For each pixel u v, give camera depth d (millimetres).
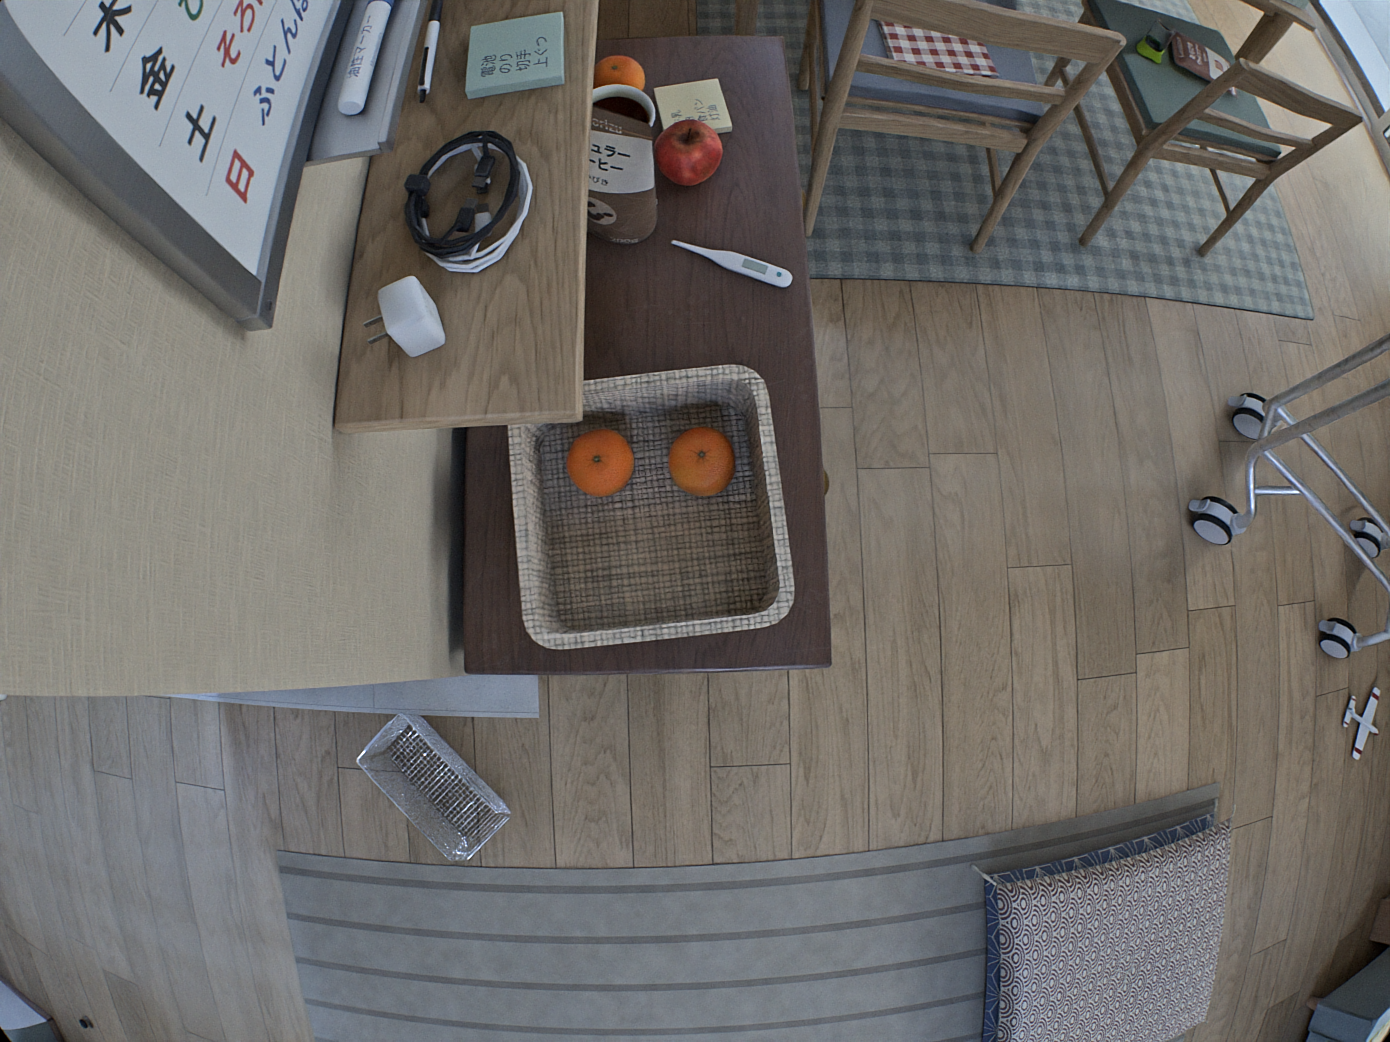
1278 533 1566
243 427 387
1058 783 1482
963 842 1462
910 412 1606
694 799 1483
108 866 1424
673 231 830
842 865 1457
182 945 1399
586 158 541
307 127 398
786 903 1445
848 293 1648
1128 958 1281
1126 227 1684
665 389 738
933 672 1522
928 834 1469
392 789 1396
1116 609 1540
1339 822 1440
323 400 493
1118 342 1637
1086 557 1558
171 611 312
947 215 1678
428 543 718
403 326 467
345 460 532
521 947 1426
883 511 1573
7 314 189
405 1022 1388
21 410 205
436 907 1437
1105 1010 1253
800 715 1510
